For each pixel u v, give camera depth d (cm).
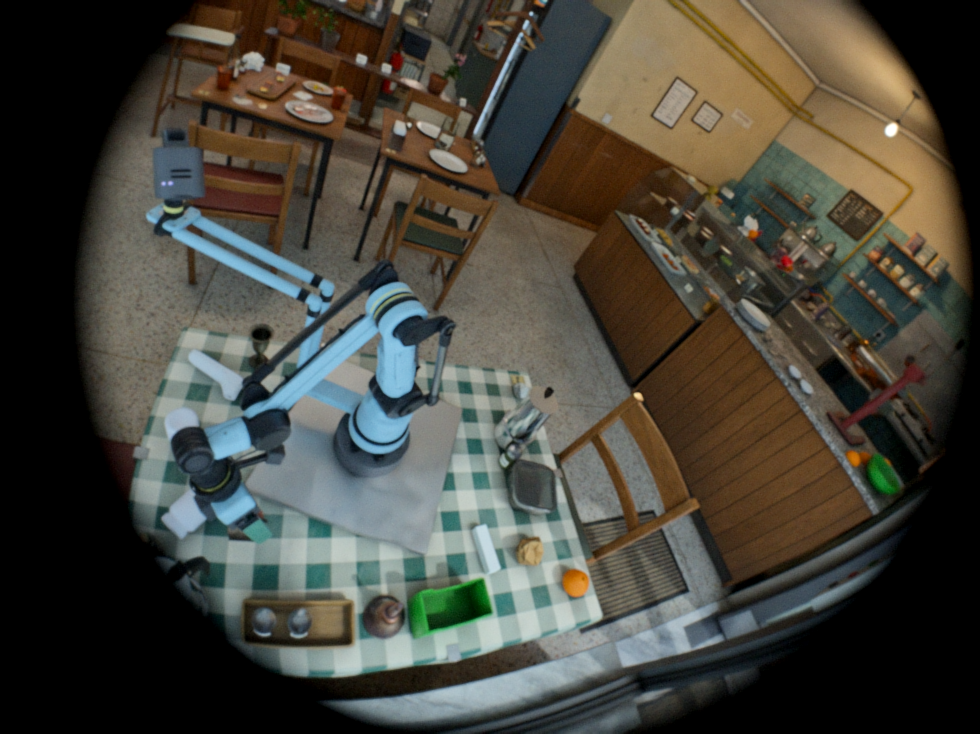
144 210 183.8
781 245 385.3
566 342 285.2
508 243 353.4
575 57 349.0
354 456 76.4
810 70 386.7
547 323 291.1
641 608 162.3
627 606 160.4
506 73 347.3
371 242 260.3
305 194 259.8
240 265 57.7
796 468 173.2
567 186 431.5
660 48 347.7
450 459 93.3
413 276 255.9
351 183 300.6
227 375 77.0
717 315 228.4
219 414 74.0
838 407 194.9
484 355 234.6
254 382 51.7
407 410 70.9
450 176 213.4
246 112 168.3
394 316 50.7
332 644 55.9
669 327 254.8
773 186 421.1
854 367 297.6
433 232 218.8
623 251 306.5
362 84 385.0
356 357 101.2
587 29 333.6
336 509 71.5
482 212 192.1
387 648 59.8
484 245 329.9
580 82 366.0
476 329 248.0
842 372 337.7
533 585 80.1
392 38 356.8
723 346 221.3
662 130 410.0
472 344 236.5
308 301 62.2
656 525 111.7
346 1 340.7
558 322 299.2
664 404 248.7
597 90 364.2
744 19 341.4
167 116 247.2
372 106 292.6
